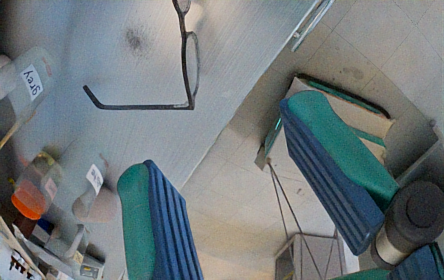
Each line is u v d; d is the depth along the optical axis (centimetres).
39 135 31.3
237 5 18.8
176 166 30.7
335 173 5.4
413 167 117.1
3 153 37.5
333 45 102.1
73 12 19.6
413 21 86.7
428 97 107.7
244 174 155.6
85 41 21.6
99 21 20.3
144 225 5.6
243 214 181.7
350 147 5.6
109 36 21.2
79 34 21.1
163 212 6.2
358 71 107.4
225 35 20.5
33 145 33.2
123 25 20.5
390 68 103.2
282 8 18.5
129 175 6.8
